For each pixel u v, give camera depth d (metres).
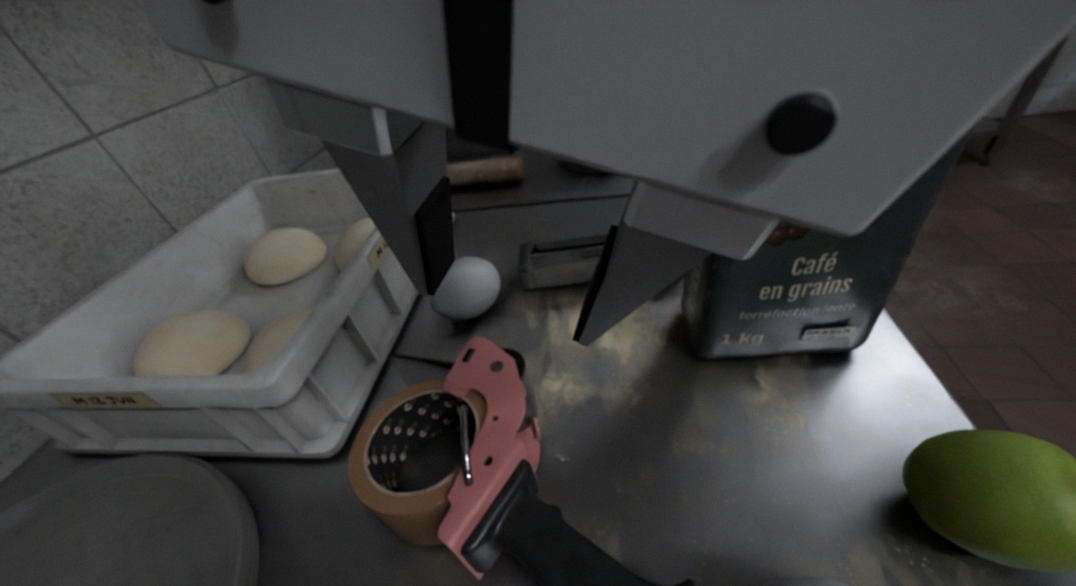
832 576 0.224
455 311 0.404
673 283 0.429
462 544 0.218
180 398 0.287
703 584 0.231
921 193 0.233
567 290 0.449
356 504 0.301
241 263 0.572
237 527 0.272
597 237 0.458
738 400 0.314
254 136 0.668
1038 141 2.101
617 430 0.312
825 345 0.317
